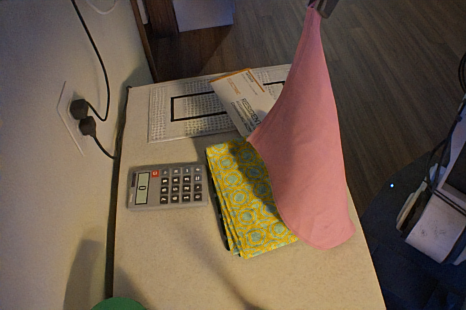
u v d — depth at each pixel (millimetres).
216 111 817
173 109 833
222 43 2268
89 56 712
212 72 2094
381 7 2441
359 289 548
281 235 589
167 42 2334
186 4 2250
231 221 618
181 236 637
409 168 1373
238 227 604
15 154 402
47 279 424
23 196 407
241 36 2300
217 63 2143
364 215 1269
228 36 2312
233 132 778
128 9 1102
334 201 499
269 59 2128
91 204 627
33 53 471
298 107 422
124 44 1013
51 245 455
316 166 456
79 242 548
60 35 571
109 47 861
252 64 2110
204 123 797
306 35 356
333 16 2386
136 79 1119
